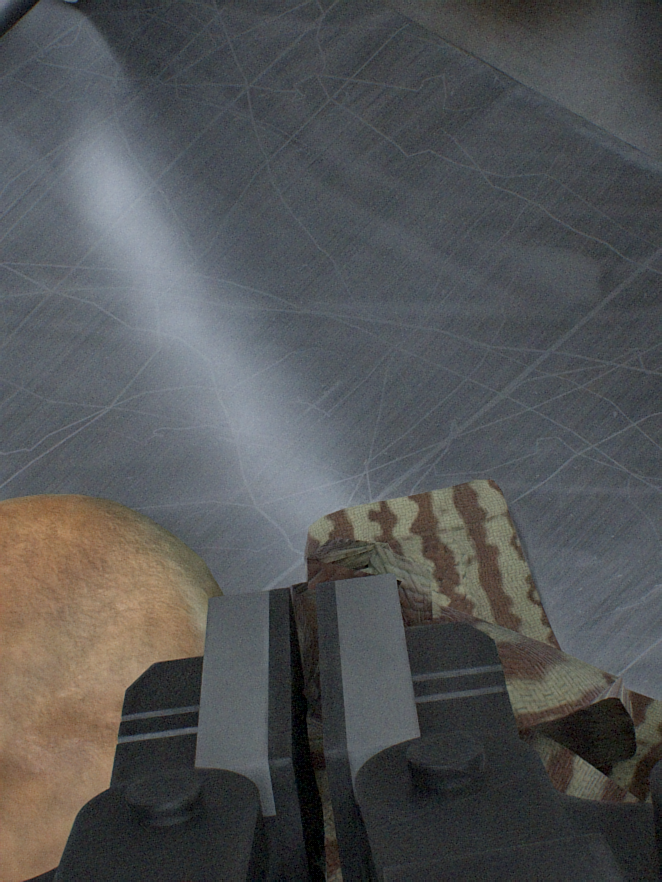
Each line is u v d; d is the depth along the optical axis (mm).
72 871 138
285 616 177
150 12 470
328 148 442
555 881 118
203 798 145
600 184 423
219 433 415
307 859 155
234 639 174
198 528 406
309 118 447
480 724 162
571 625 380
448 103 440
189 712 171
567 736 266
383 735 153
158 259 438
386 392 411
